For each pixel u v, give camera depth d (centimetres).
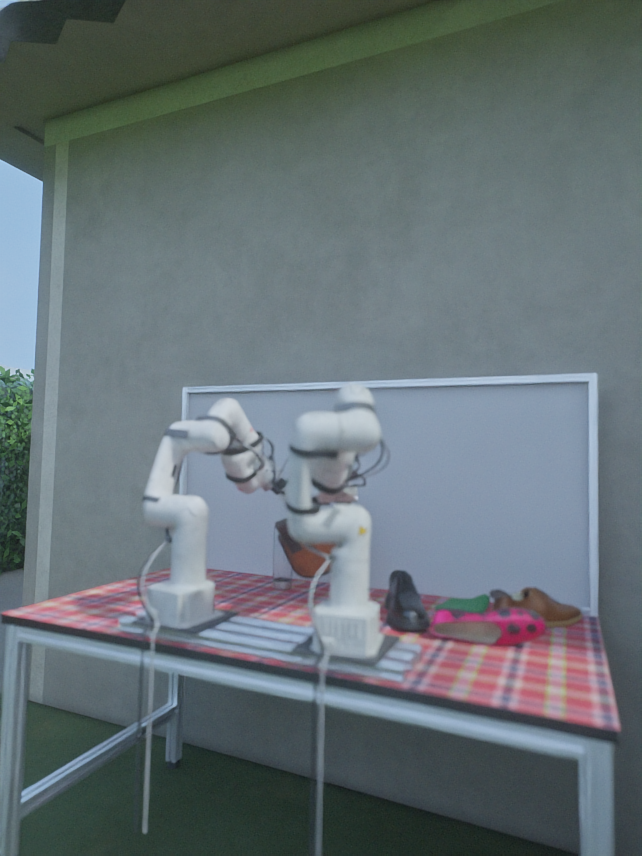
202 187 232.8
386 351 196.5
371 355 198.7
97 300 253.0
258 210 221.1
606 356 168.5
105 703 238.1
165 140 242.2
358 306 201.7
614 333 168.0
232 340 222.7
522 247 180.0
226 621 135.1
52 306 264.3
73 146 264.4
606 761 91.7
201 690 219.3
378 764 189.5
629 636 162.1
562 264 174.9
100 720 245.7
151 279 241.1
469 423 173.6
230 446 152.4
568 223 174.9
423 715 104.5
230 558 204.4
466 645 128.9
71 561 250.5
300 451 109.3
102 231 254.1
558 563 161.6
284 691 114.8
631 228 167.8
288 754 202.9
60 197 266.1
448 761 180.4
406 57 199.7
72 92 251.0
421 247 193.5
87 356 253.6
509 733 98.5
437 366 188.9
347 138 207.2
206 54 225.0
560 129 177.4
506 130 184.1
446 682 107.4
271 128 220.8
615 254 169.1
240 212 224.5
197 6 201.2
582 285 172.2
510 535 167.1
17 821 145.5
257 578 193.2
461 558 172.3
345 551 115.5
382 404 185.0
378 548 182.8
